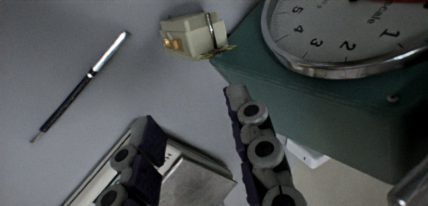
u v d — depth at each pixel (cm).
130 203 10.7
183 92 32.3
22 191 27.1
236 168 49.1
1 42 20.4
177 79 30.7
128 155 12.8
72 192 30.4
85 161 29.3
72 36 22.4
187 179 34.2
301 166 63.7
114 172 28.0
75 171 29.2
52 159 27.0
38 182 27.5
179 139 36.1
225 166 46.5
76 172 29.3
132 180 11.6
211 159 42.9
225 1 29.2
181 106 33.2
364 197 54.1
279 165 9.8
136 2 23.9
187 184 34.7
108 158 28.7
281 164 9.8
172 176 32.1
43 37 21.3
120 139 30.4
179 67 30.0
